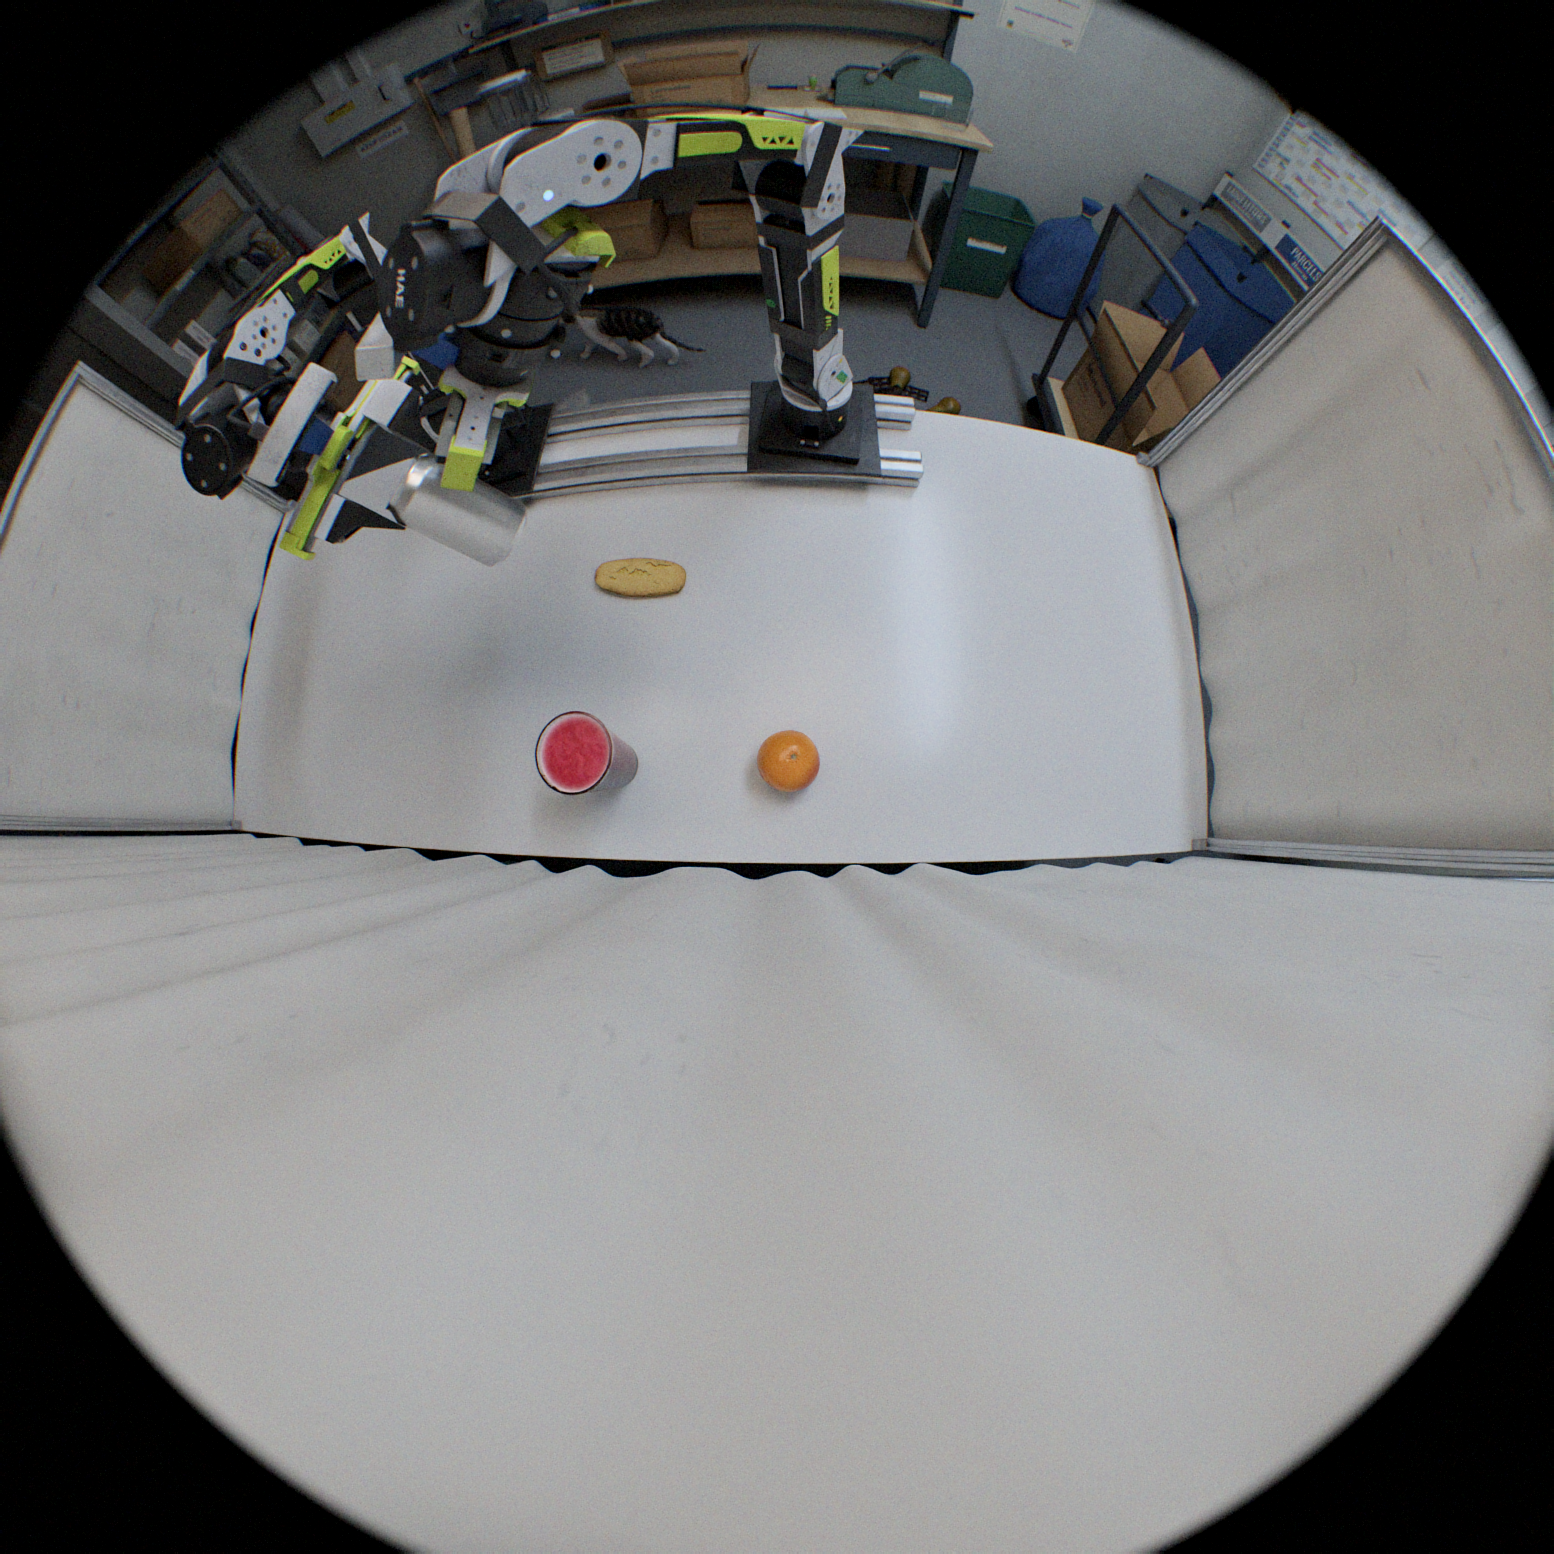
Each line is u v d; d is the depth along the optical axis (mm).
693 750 652
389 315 133
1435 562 192
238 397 148
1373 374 169
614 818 648
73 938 73
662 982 220
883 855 645
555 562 666
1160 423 1157
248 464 197
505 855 1345
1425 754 254
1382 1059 64
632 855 645
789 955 276
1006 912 353
